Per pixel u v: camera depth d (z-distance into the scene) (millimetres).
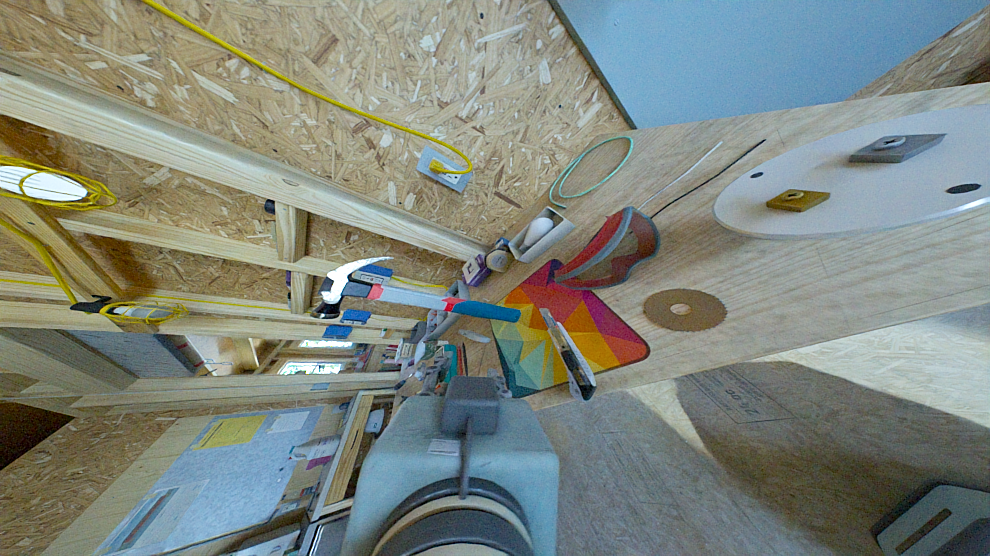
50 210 398
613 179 337
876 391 457
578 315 283
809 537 452
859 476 437
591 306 272
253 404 1613
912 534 324
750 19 320
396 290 265
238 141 342
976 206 93
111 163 389
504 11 282
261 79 293
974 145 97
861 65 400
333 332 937
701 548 555
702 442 627
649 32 312
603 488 775
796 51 364
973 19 383
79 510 1022
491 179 471
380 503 73
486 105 361
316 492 1268
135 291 610
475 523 62
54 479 1050
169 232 480
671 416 705
